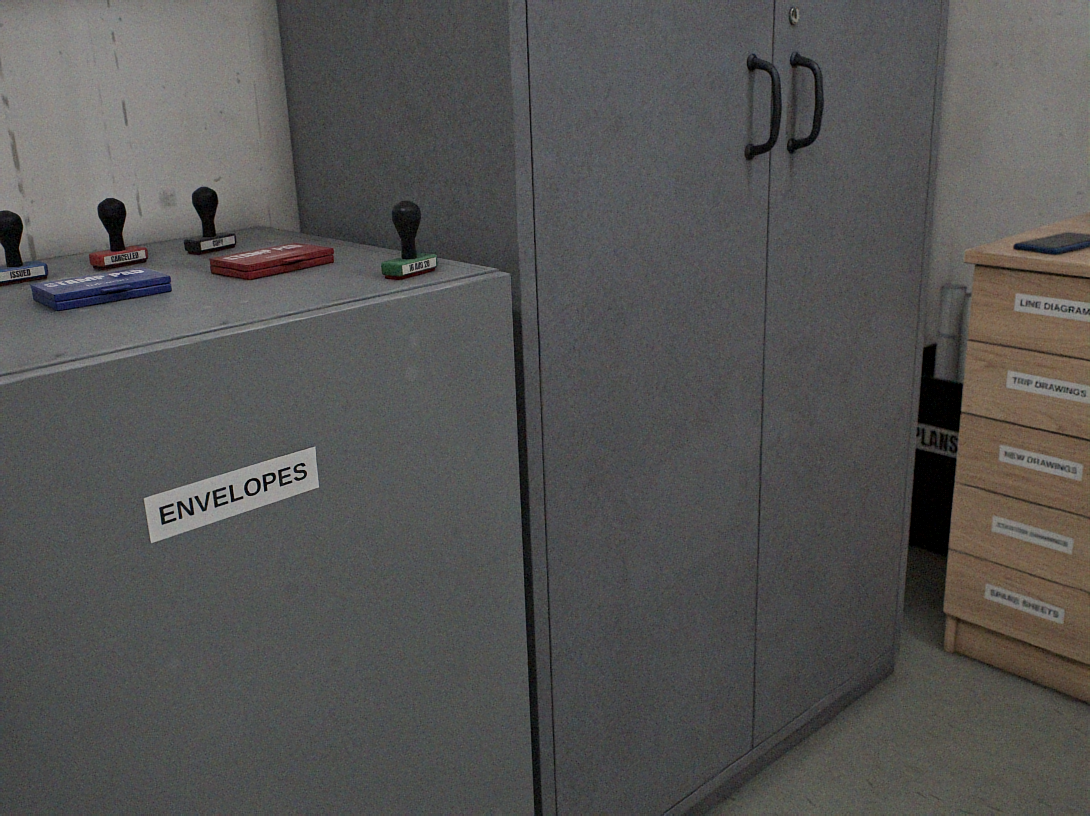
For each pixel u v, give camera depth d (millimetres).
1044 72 2372
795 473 1644
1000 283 1827
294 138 1448
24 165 1239
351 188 1377
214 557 938
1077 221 2073
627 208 1273
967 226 2581
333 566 1026
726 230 1408
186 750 958
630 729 1491
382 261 1178
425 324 1042
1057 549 1865
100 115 1284
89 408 836
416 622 1113
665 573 1472
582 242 1234
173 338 892
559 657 1357
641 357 1345
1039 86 2387
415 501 1079
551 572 1314
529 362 1216
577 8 1156
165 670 928
